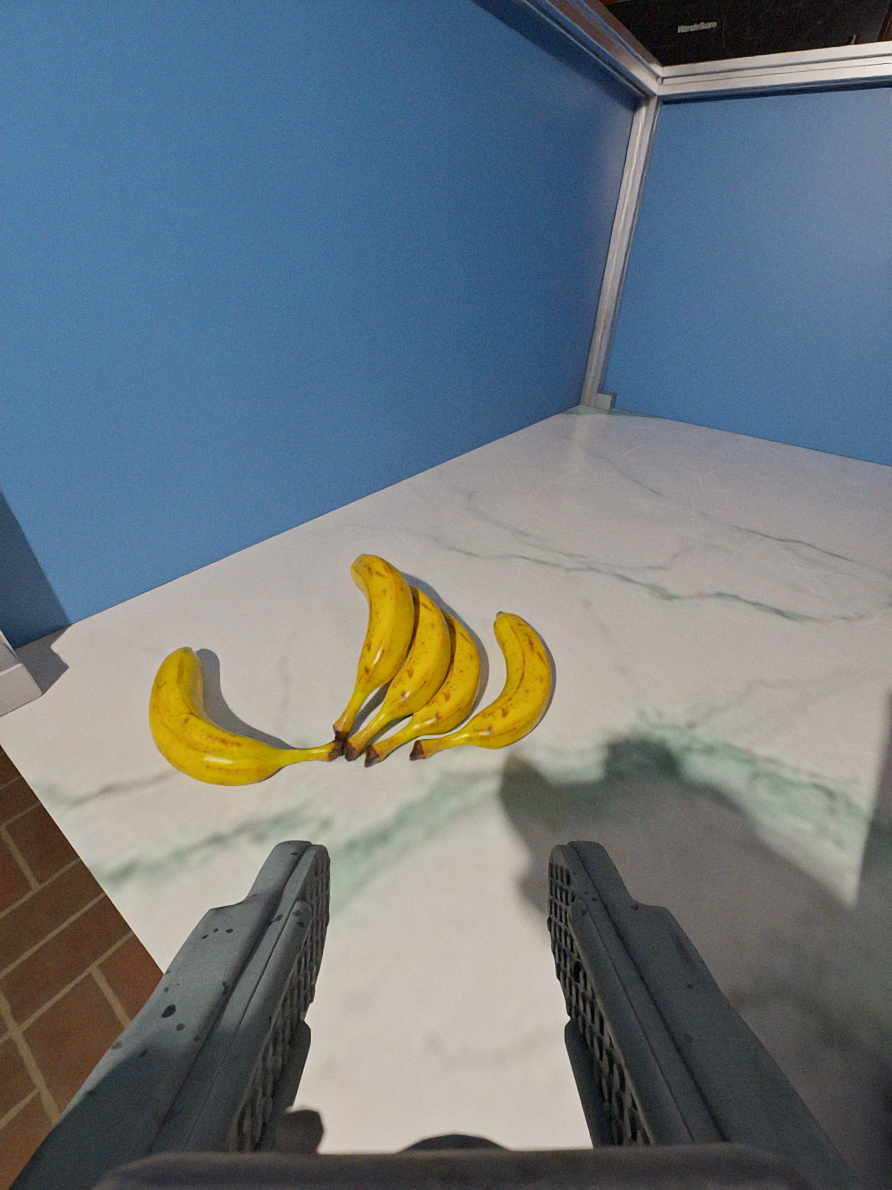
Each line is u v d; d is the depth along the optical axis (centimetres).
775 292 95.4
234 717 37.8
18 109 31.0
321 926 10.2
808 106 81.9
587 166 86.8
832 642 49.2
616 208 101.4
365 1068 21.9
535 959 25.7
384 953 25.6
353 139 50.0
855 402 95.7
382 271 59.3
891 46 71.7
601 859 9.7
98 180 35.5
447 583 54.5
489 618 49.7
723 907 28.2
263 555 57.5
